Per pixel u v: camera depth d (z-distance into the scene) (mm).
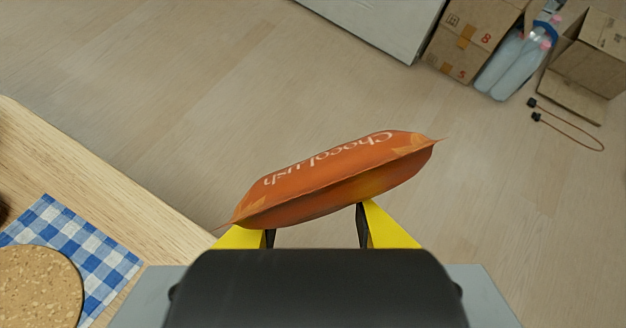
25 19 1436
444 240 1295
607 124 1654
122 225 464
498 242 1323
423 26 1420
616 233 1412
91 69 1384
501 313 82
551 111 1639
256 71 1493
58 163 487
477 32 1411
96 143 1260
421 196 1357
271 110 1423
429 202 1351
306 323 53
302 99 1467
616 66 1565
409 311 55
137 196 483
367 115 1480
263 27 1602
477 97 1610
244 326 53
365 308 55
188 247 465
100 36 1455
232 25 1581
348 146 129
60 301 409
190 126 1342
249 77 1475
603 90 1672
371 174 118
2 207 453
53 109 1291
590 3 2028
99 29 1469
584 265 1334
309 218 136
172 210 482
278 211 122
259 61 1518
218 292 57
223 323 53
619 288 1315
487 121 1559
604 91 1673
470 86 1632
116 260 445
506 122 1573
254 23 1605
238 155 1320
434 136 1484
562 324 1227
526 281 1274
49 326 398
